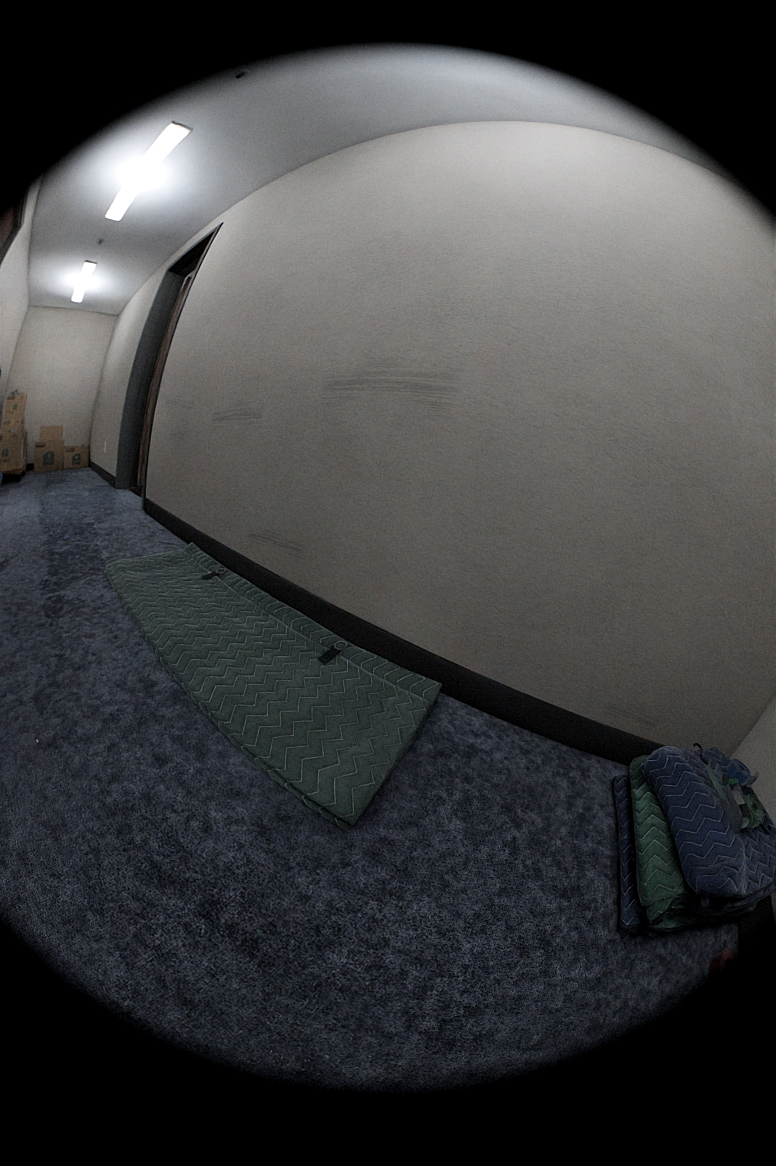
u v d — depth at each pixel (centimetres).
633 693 54.5
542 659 65.0
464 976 12.7
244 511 102.8
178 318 112.7
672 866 16.9
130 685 47.1
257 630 79.4
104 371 222.9
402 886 28.3
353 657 79.1
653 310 32.9
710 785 27.0
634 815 33.4
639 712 53.9
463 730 65.4
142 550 106.3
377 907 24.3
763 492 29.4
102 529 111.7
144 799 27.8
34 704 27.3
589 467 52.4
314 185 56.8
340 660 76.5
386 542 78.4
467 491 66.2
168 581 87.5
